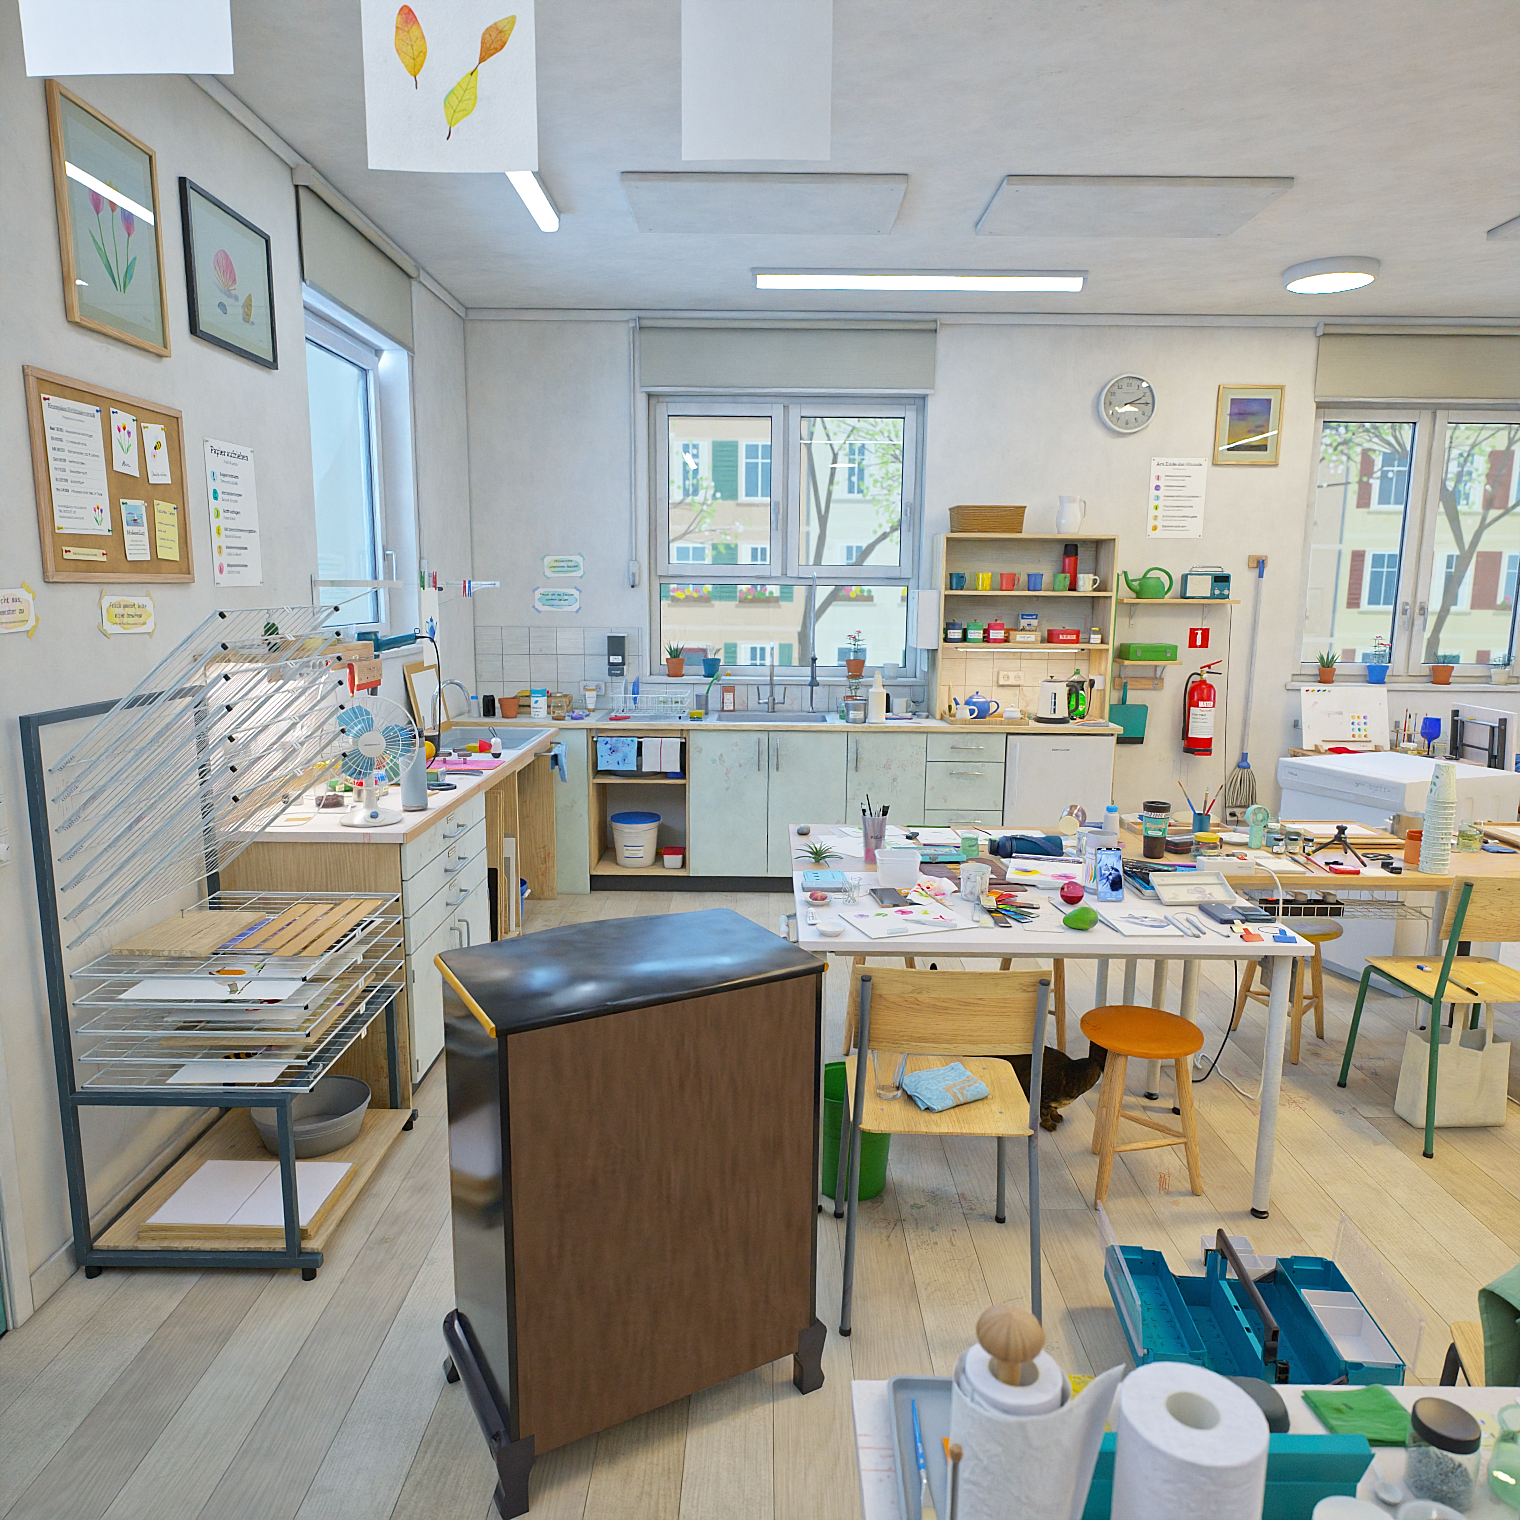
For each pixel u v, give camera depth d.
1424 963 3.345
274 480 3.516
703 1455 2.002
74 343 2.496
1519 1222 2.768
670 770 5.449
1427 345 5.658
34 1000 2.381
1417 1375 2.224
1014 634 5.634
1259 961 2.938
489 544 5.863
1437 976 3.232
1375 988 4.387
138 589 2.760
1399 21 2.720
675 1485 1.935
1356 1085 3.525
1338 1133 3.212
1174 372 5.704
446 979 1.942
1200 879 3.031
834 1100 2.993
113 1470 1.956
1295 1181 2.949
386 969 3.174
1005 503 5.818
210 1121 3.120
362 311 4.211
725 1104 1.954
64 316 2.460
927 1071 2.502
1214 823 3.883
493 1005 1.790
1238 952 2.622
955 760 5.489
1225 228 4.188
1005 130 3.391
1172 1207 2.819
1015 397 5.727
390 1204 2.799
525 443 5.775
